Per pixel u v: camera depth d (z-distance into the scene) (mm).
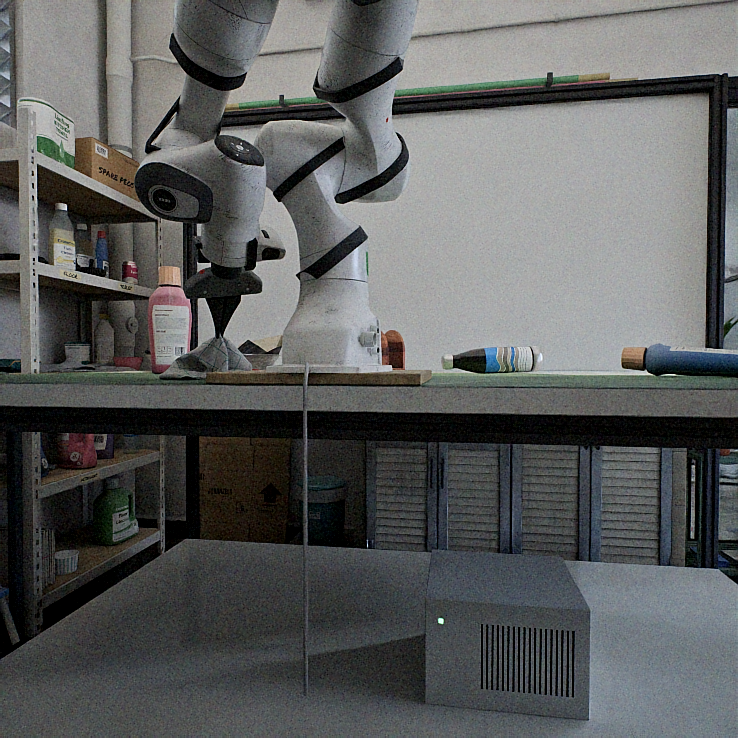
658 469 2021
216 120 814
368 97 748
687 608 1517
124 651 1289
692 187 1839
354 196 871
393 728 1020
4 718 1047
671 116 1845
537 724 1031
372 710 1072
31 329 1767
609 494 2052
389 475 2190
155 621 1438
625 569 1801
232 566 1824
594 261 1895
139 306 2845
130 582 1692
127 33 2708
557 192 1910
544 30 2483
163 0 2786
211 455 2744
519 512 2105
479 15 2529
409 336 2005
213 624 1422
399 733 1006
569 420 685
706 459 1811
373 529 2201
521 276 1936
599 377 1109
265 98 2708
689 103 1835
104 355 2452
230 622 1433
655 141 1855
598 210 1889
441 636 1083
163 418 776
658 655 1274
